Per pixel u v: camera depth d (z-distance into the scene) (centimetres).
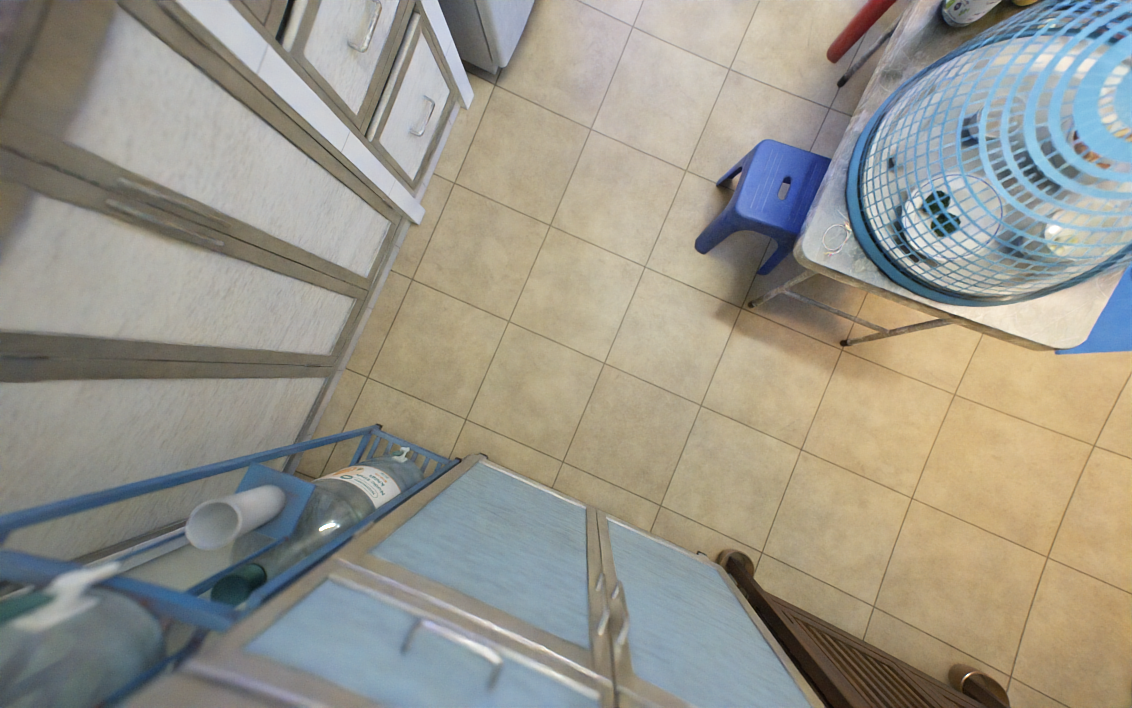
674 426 127.8
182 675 34.6
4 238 55.2
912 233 81.1
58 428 67.4
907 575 126.5
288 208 84.2
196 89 64.5
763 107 131.7
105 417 71.7
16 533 70.3
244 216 76.9
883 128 78.5
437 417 127.5
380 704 37.1
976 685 121.6
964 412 128.4
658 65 132.0
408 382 127.9
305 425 117.4
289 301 93.9
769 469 127.4
